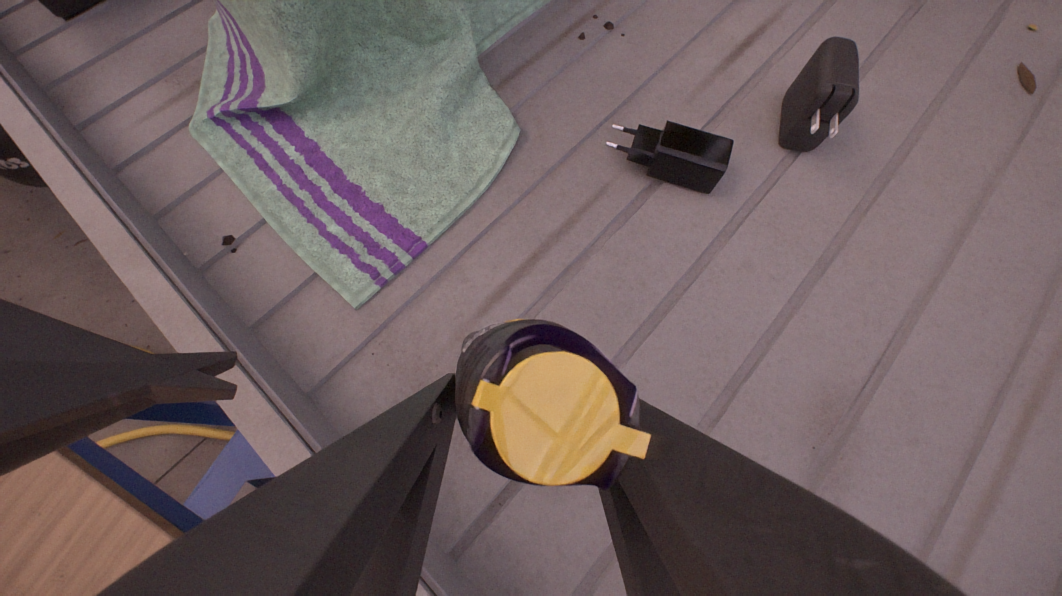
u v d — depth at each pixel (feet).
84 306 3.528
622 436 0.169
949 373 0.843
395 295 0.907
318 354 0.861
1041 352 0.857
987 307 0.893
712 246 0.961
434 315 0.891
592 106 1.097
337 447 0.208
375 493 0.180
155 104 1.106
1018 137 1.074
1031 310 0.903
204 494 2.561
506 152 1.013
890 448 0.792
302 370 0.849
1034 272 0.923
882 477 0.774
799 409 0.818
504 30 1.182
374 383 0.839
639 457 0.169
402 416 0.242
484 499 0.763
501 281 0.918
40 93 1.073
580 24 1.208
